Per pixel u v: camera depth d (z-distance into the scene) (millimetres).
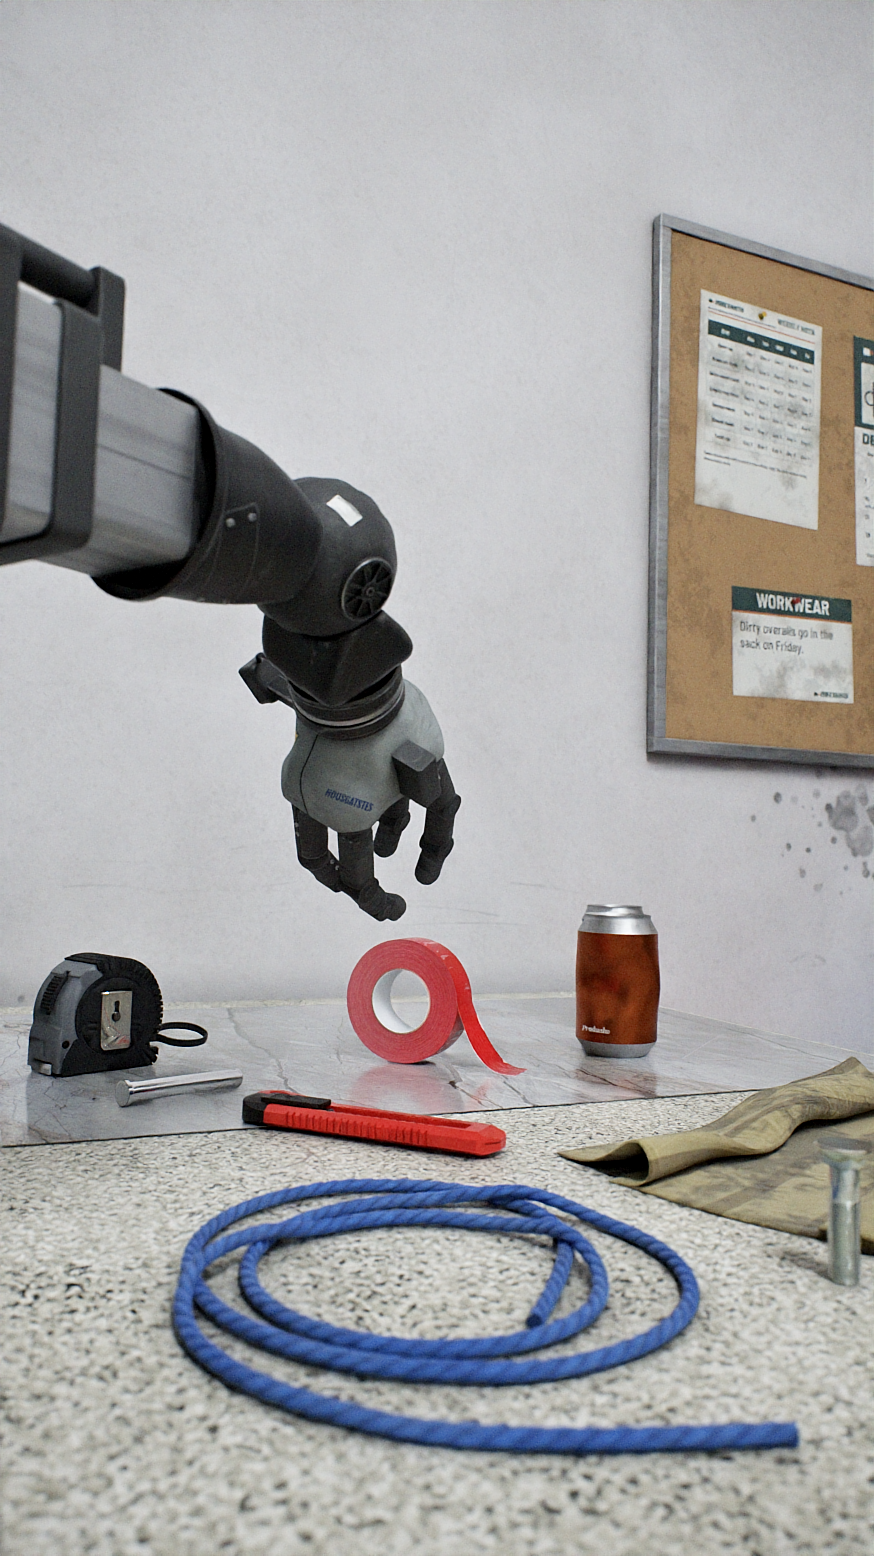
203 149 1227
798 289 1548
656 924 1411
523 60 1404
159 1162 549
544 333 1394
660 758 1428
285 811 1222
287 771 589
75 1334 353
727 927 1456
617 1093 736
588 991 890
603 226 1439
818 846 1526
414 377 1316
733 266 1503
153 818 1164
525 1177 540
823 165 1602
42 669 1127
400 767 580
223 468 406
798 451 1531
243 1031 950
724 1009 1447
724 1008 1447
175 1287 393
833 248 1601
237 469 421
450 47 1362
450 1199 487
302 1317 354
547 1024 1037
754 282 1516
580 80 1438
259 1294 373
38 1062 753
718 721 1450
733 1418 310
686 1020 1088
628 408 1439
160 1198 493
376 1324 366
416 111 1338
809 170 1590
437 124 1348
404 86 1333
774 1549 251
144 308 1190
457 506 1330
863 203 1630
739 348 1498
